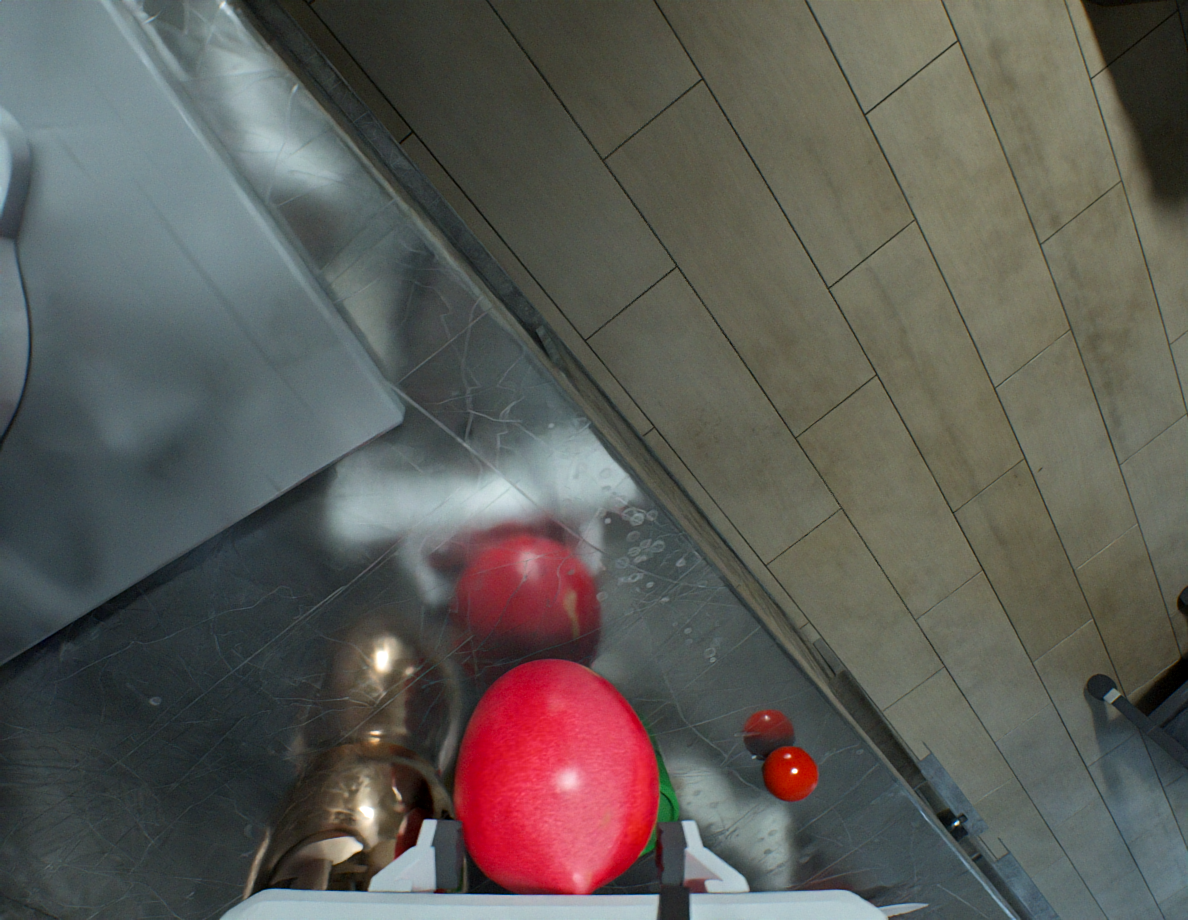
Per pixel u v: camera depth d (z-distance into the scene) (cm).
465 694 31.7
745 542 141.0
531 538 28.9
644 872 39.9
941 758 185.4
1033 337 133.9
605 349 118.4
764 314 121.2
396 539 27.7
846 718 37.9
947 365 132.7
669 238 112.6
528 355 25.7
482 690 31.8
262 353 22.5
